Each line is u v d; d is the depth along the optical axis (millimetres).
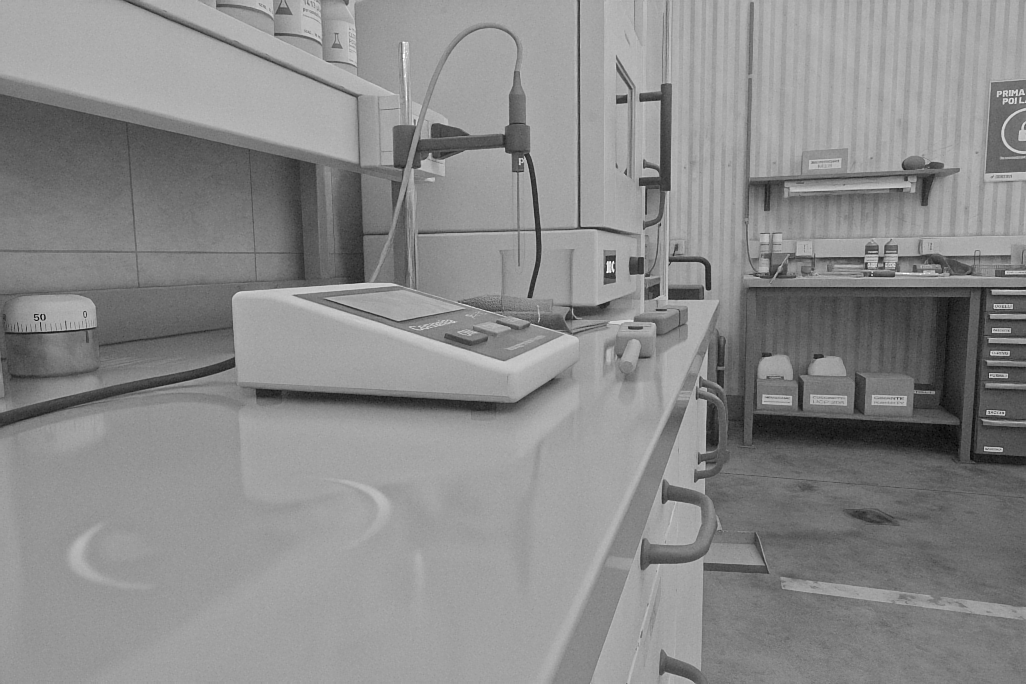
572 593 174
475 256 1057
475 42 1019
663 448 351
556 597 172
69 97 440
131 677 141
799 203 3839
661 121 1289
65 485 264
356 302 442
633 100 1254
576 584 179
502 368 373
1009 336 3086
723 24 3852
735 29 3842
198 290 844
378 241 1107
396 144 667
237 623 161
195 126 539
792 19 3740
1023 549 2258
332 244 1140
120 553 201
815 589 2005
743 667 1629
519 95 629
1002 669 1607
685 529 862
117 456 303
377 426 353
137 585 181
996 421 3106
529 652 148
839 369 3646
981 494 2781
